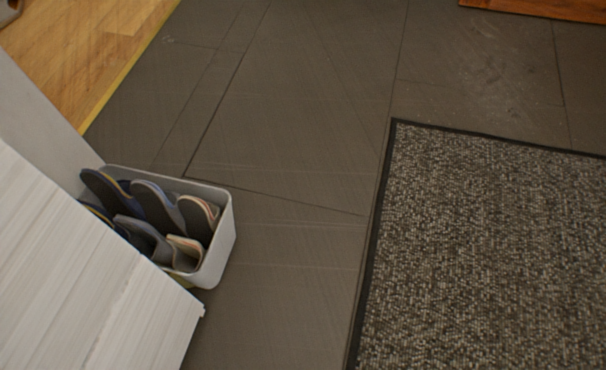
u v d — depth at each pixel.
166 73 1.363
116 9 1.578
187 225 0.879
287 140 1.190
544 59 1.377
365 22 1.508
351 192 1.084
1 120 0.645
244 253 0.988
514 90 1.295
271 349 0.862
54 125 0.757
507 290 0.922
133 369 0.574
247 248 0.995
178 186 0.890
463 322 0.883
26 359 0.357
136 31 1.496
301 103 1.275
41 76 1.363
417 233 1.006
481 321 0.884
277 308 0.911
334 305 0.913
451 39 1.445
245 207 1.062
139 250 0.887
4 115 0.649
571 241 0.988
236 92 1.308
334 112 1.251
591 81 1.313
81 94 1.310
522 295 0.915
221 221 0.808
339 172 1.122
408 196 1.068
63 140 0.788
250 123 1.231
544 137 1.182
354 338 0.867
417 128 1.202
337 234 1.013
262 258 0.980
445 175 1.104
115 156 1.165
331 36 1.464
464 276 0.942
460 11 1.540
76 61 1.404
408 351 0.851
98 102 1.287
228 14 1.550
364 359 0.843
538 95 1.280
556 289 0.921
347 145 1.176
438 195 1.068
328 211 1.051
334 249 0.990
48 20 1.543
